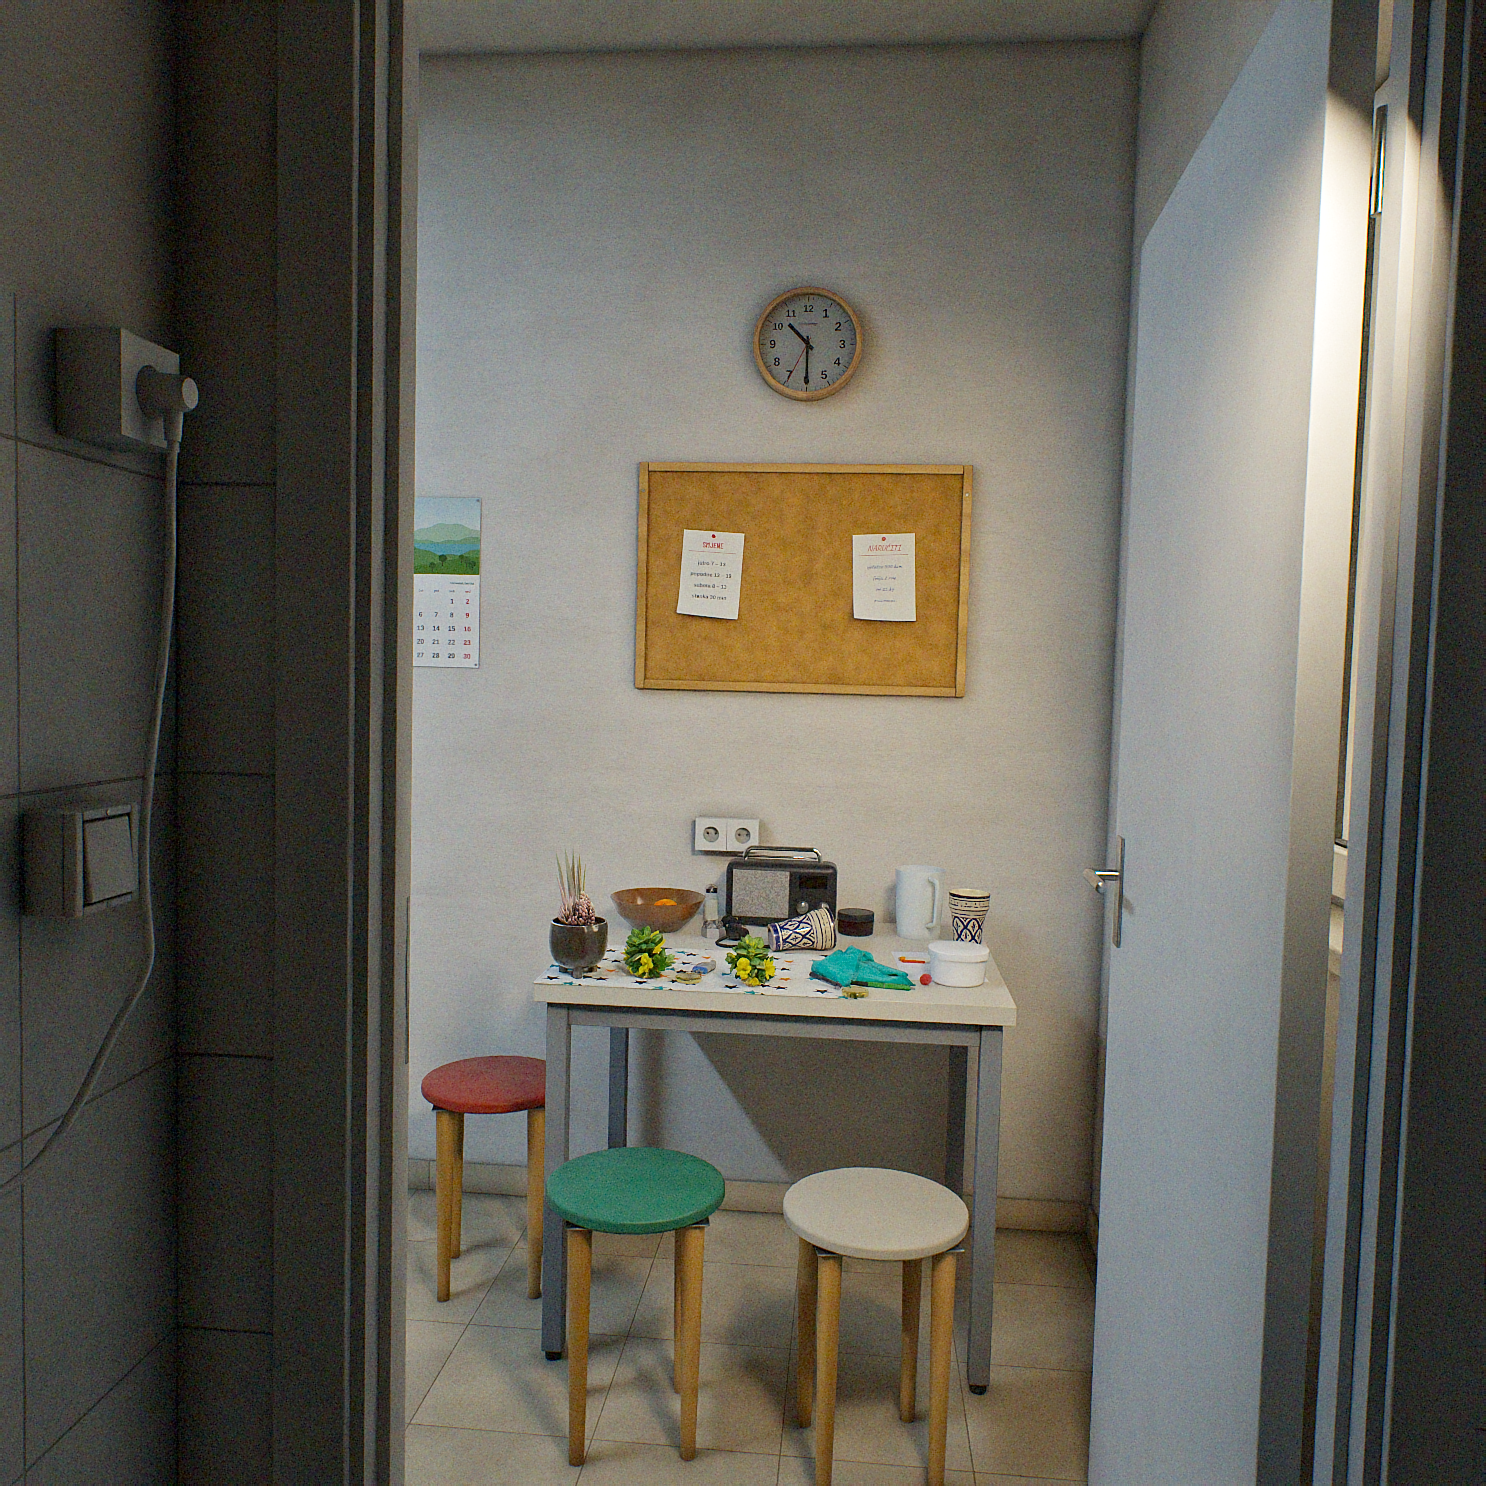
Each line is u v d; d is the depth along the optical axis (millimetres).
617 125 2920
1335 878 1723
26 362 854
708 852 2996
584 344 2956
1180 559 1539
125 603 978
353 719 1037
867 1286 2671
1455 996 957
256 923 1060
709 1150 3037
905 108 2855
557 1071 2316
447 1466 2037
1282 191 1163
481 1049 3078
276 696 1034
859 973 2359
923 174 2859
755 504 2923
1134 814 1781
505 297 2968
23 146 844
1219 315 1385
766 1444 2117
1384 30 1568
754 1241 2867
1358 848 1013
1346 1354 1021
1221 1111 1269
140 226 982
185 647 1052
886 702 2935
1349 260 1051
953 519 2881
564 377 2965
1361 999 1004
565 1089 2318
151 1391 1050
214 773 1056
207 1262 1081
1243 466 1266
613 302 2944
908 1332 2175
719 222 2910
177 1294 1086
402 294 1052
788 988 2294
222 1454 1090
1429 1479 979
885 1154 2995
